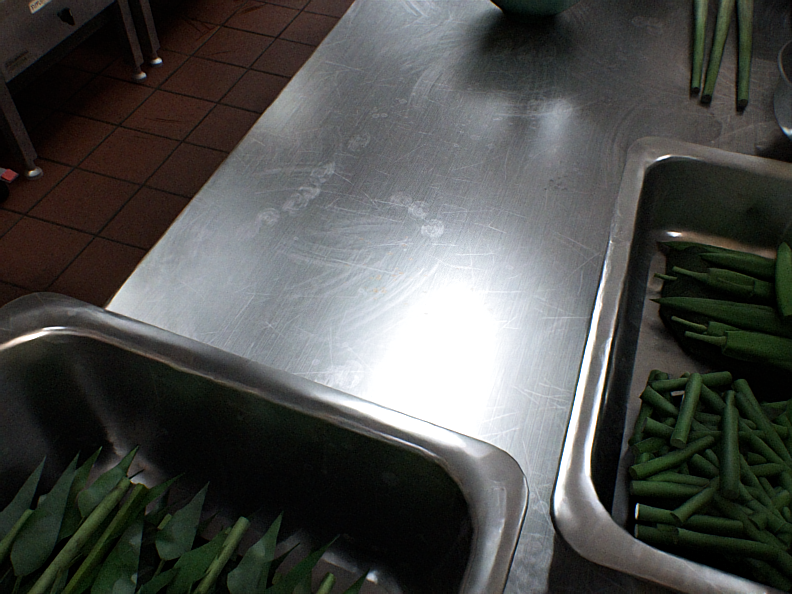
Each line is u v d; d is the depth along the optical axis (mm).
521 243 534
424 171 587
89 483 397
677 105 659
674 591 356
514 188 576
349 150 603
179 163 1927
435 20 751
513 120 637
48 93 2121
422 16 756
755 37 742
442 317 484
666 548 375
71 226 1756
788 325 441
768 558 354
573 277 512
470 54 709
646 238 531
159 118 2059
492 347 469
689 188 517
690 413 391
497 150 608
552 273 514
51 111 2064
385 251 525
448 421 431
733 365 457
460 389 446
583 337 476
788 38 742
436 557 335
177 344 338
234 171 580
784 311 437
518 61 702
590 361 382
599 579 371
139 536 326
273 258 517
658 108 655
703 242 534
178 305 485
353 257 520
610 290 416
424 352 464
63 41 1914
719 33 722
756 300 471
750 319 454
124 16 2021
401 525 347
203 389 336
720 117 648
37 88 2136
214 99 2128
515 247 531
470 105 651
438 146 610
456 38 728
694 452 385
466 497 293
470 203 562
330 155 598
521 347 469
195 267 509
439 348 467
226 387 328
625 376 453
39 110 2066
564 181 583
